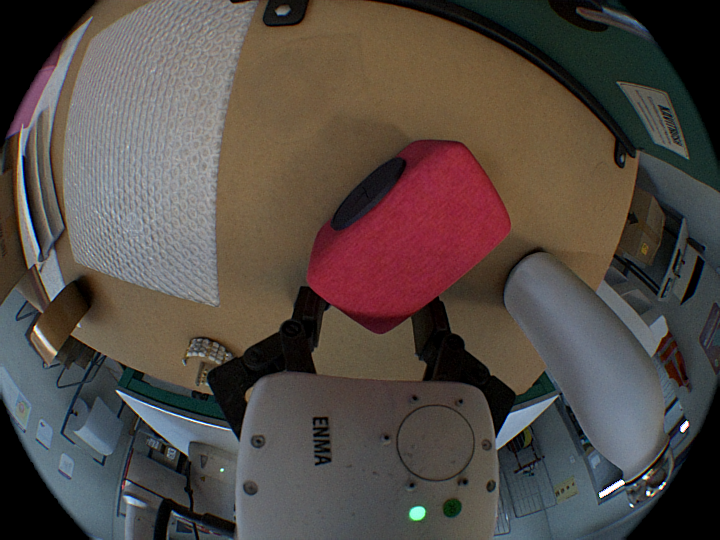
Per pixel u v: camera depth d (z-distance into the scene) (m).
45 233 0.099
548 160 0.148
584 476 1.029
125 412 1.586
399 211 0.103
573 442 1.496
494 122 0.135
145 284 0.185
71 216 0.128
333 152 0.146
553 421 1.974
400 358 0.251
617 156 0.129
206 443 0.353
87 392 1.022
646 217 0.482
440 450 0.065
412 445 0.067
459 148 0.088
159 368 0.256
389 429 0.071
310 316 0.114
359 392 0.083
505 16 0.067
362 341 0.233
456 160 0.089
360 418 0.074
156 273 0.179
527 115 0.130
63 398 0.618
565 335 0.121
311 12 0.089
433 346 0.119
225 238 0.170
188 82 0.103
